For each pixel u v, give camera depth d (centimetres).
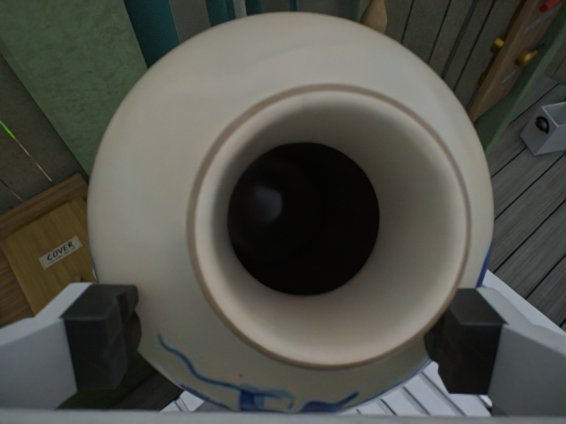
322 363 5.9
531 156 194.1
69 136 25.4
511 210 177.6
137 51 24.7
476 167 10.3
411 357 10.2
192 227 5.7
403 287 7.0
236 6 31.4
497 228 172.8
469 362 8.1
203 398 10.6
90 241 10.4
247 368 9.7
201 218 5.8
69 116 24.5
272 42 9.8
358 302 7.9
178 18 31.8
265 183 29.8
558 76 205.6
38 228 121.4
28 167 125.5
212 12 30.3
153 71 10.3
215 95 9.5
